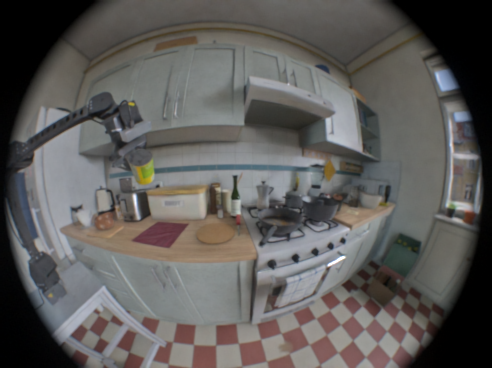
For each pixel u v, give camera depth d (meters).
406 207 0.532
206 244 0.409
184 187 0.694
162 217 0.593
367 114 0.833
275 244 0.442
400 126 0.483
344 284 0.743
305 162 1.004
